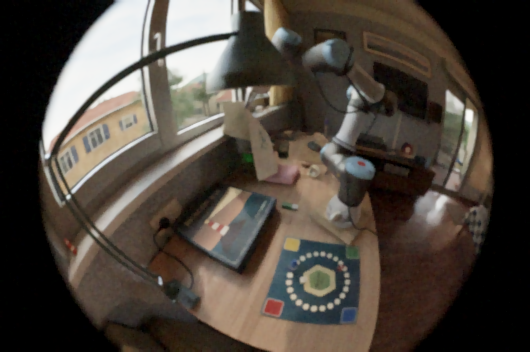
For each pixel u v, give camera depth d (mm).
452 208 852
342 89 1452
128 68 70
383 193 1549
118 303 128
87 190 155
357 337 123
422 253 682
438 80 527
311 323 195
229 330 188
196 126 570
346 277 282
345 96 1486
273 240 417
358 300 215
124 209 220
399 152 1385
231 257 314
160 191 379
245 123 579
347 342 121
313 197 567
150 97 312
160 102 353
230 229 387
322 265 327
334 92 1518
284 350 141
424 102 873
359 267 296
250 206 463
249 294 277
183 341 180
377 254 315
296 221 474
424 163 1091
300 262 345
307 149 949
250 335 180
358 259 318
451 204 921
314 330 179
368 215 430
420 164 1124
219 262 338
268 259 364
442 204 1042
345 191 370
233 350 261
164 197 396
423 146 1217
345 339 132
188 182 499
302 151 924
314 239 407
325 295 253
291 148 975
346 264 315
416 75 778
